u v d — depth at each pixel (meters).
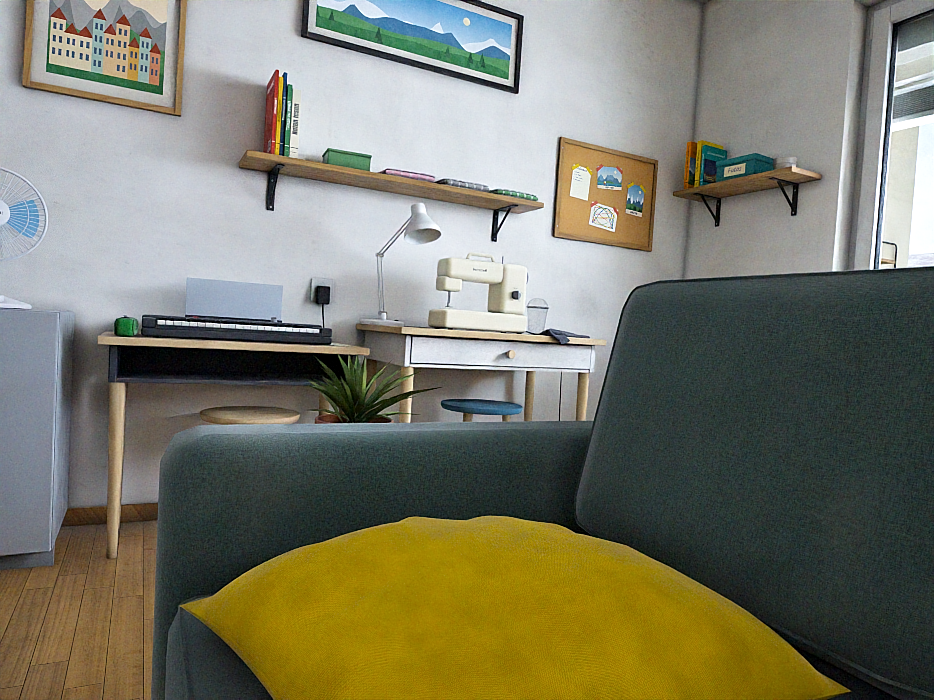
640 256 3.183
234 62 2.254
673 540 0.724
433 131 2.624
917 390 0.543
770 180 2.732
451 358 2.192
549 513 0.930
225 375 2.115
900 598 0.511
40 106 1.997
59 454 1.822
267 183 2.334
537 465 0.915
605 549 0.563
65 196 2.045
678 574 0.555
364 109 2.484
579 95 2.950
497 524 0.612
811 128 2.709
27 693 1.182
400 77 2.543
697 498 0.712
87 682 1.232
